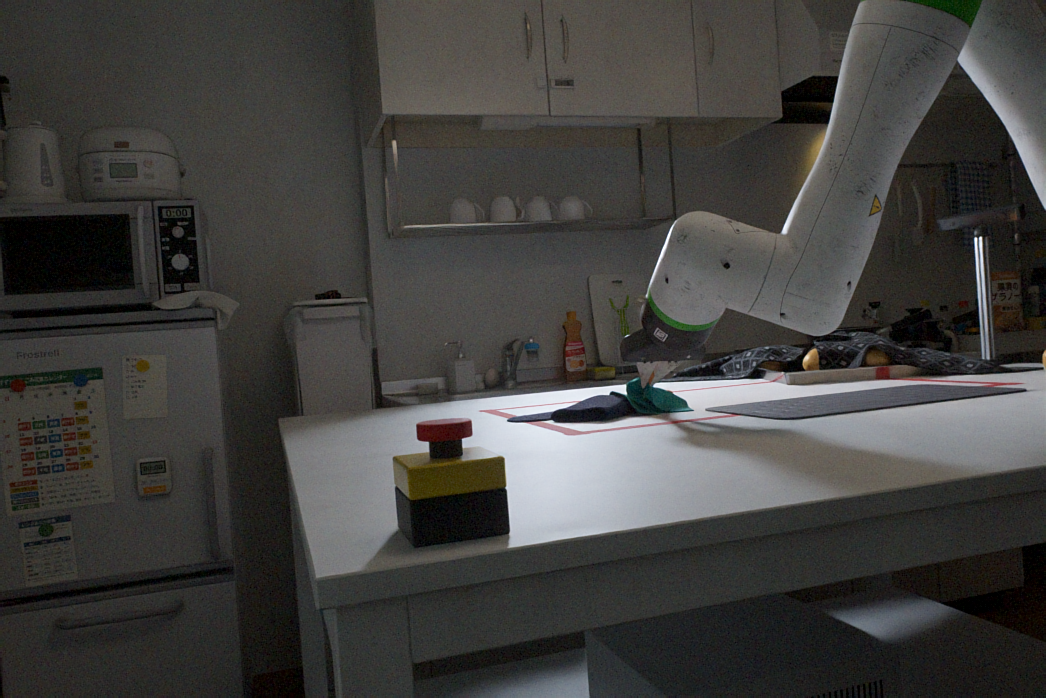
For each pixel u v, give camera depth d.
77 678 1.796
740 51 2.419
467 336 2.548
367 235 2.488
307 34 2.530
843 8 2.375
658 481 0.722
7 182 1.912
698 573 0.585
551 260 2.631
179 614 1.858
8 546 1.759
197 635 1.868
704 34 2.385
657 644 1.316
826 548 0.618
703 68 2.383
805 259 0.969
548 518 0.610
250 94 2.480
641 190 2.708
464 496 0.561
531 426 1.228
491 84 2.194
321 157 2.539
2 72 2.280
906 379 1.548
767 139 2.871
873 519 0.631
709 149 2.803
